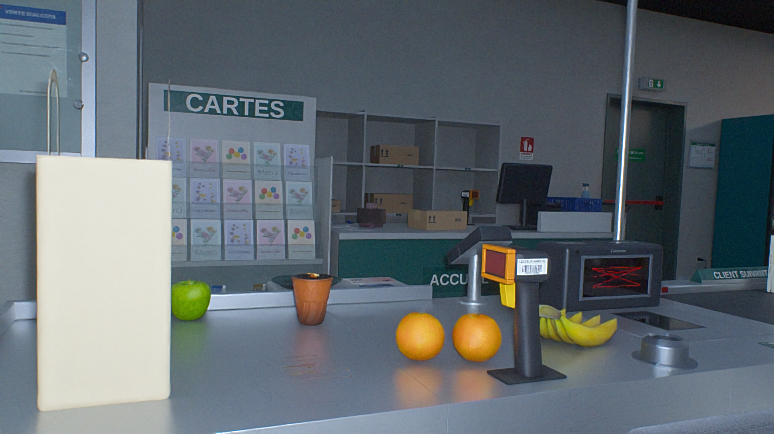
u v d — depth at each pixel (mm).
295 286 1103
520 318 840
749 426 625
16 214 2024
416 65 4932
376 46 4785
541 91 5428
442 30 4999
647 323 1229
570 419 816
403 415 716
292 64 4537
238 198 2506
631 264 1387
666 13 5907
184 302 1090
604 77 5693
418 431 726
